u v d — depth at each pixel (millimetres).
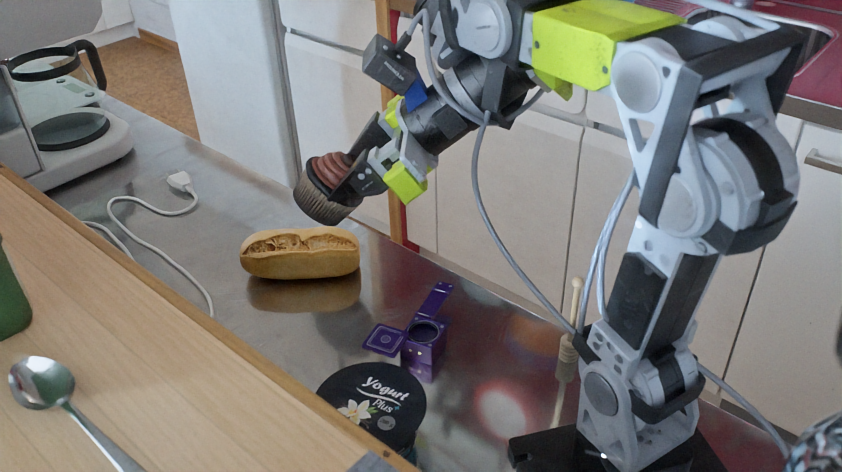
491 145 1856
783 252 1447
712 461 649
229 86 2531
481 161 1908
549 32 482
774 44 399
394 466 421
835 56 1426
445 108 595
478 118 598
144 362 496
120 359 499
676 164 416
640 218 474
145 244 960
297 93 2363
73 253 602
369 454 427
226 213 1023
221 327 523
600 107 1581
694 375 554
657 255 472
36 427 452
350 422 448
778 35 406
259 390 472
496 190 1920
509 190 1888
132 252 953
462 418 710
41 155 1098
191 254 946
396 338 763
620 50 424
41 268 587
